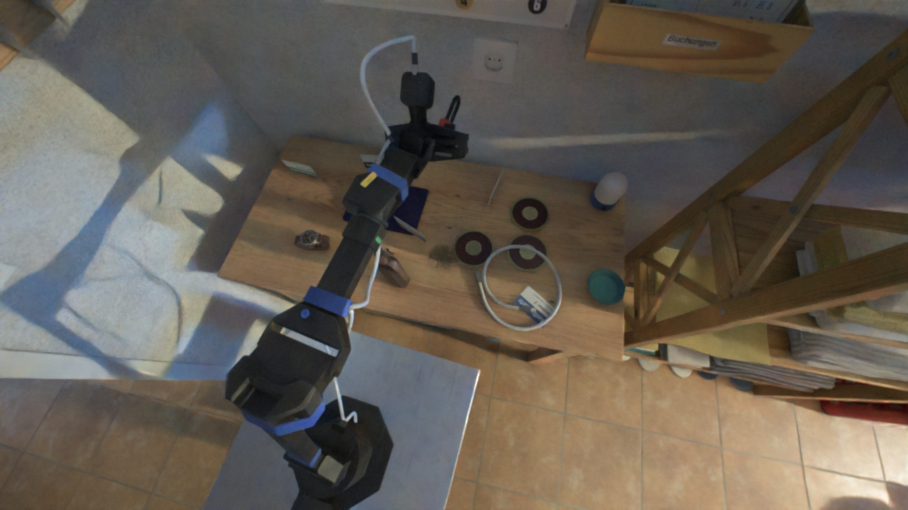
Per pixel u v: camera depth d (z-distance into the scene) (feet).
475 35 1.846
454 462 2.139
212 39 2.245
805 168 2.206
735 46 1.405
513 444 4.131
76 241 1.866
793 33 1.311
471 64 2.022
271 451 2.181
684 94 1.907
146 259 2.283
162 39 2.116
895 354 2.386
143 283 2.292
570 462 4.041
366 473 2.098
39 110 1.612
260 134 3.128
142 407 4.375
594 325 2.257
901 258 1.081
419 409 2.268
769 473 3.944
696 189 2.636
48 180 1.697
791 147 1.612
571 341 2.217
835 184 2.276
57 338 1.855
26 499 3.968
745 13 1.372
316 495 1.857
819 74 1.642
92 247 1.949
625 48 1.515
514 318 2.287
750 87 1.783
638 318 2.864
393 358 2.406
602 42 1.512
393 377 2.354
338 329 1.221
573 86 2.015
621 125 2.211
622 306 2.305
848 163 2.092
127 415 4.338
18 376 1.686
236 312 3.247
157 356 2.494
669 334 2.343
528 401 4.325
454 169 2.799
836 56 1.550
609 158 2.523
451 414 2.252
